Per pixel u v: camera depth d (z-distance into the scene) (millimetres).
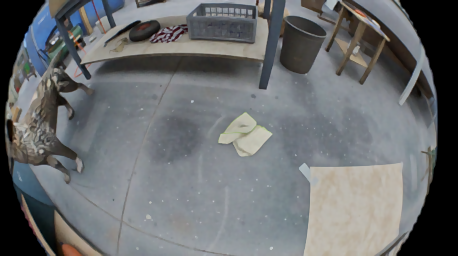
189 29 839
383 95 1006
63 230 406
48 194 578
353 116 880
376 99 971
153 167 756
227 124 868
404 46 624
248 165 758
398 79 1227
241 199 679
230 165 760
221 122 875
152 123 881
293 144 802
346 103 936
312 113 894
